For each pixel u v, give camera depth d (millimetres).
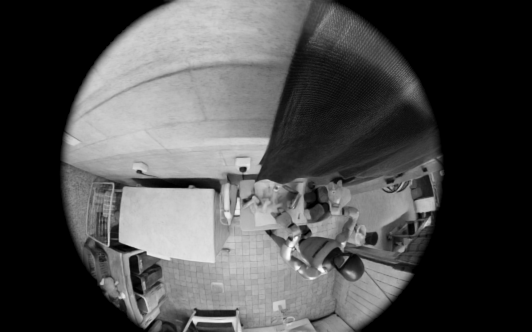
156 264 1152
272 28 106
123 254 618
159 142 395
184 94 224
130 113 224
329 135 75
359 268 262
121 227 607
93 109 143
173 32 89
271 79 206
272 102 271
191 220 715
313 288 1183
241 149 519
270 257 1365
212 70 178
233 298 1106
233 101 264
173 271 1160
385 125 55
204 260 630
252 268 1298
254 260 1340
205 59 153
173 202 743
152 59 121
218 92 233
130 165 577
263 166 133
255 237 1453
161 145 419
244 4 68
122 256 578
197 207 749
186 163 630
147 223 663
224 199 645
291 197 786
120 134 290
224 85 216
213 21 89
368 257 847
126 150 404
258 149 526
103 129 230
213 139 426
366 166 148
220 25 98
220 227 928
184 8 57
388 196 1790
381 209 1671
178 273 1161
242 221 715
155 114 260
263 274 1272
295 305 1076
